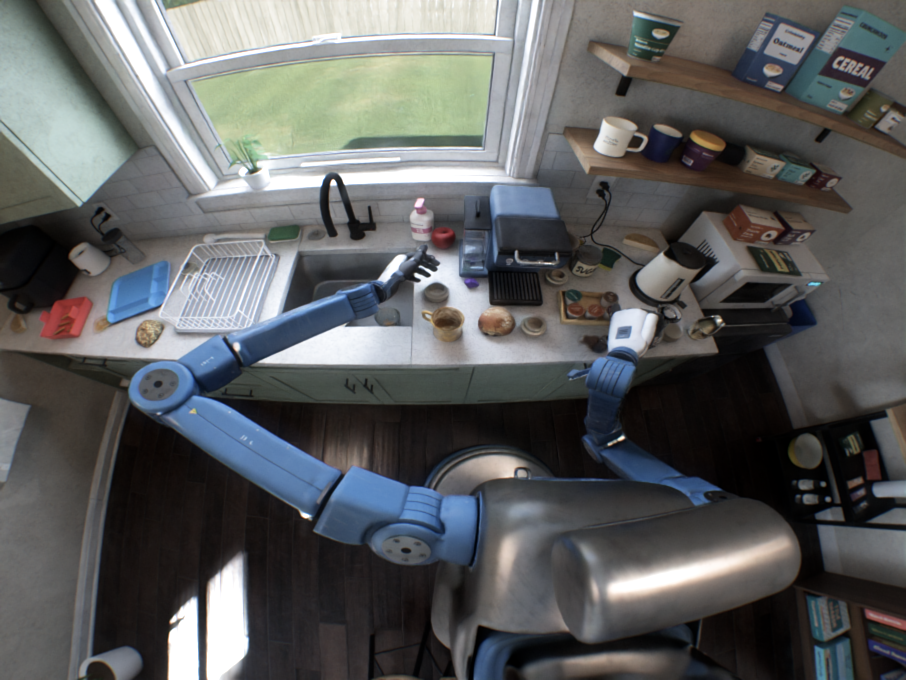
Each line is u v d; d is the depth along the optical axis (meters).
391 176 1.009
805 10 0.407
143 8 0.454
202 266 1.044
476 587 0.329
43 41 0.364
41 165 0.472
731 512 0.222
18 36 0.313
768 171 0.754
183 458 1.453
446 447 1.589
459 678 0.261
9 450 0.794
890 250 1.047
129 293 0.997
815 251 1.351
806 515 1.156
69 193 0.565
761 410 1.679
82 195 0.604
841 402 1.308
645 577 0.177
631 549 0.201
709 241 1.000
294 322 0.626
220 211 1.073
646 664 0.198
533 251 0.755
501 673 0.229
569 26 0.560
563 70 0.672
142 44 0.518
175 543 1.186
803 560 1.129
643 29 0.442
